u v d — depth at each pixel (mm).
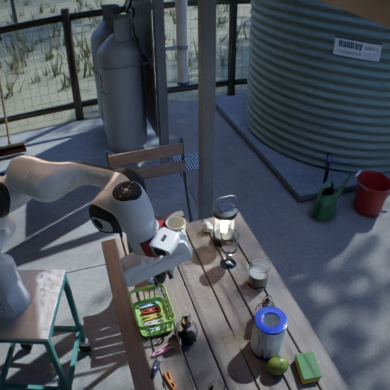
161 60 2948
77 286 2536
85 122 4344
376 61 2719
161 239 1016
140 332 1349
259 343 1246
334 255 2680
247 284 1524
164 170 2156
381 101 2914
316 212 2904
